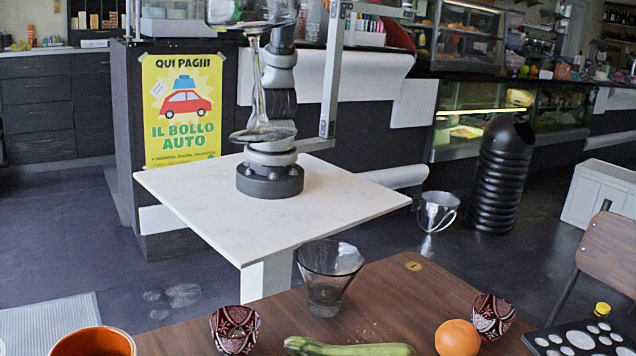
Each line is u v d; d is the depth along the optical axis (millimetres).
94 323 1554
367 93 2191
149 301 1727
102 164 3137
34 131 2725
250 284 1125
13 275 1746
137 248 2101
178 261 2034
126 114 1641
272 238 815
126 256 2022
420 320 641
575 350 402
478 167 2551
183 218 864
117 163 2119
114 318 1598
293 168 1020
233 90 1827
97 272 1868
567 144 3749
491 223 2534
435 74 2435
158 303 1722
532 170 3510
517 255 2359
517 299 1951
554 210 3037
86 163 3065
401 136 2497
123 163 1896
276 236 823
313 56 1856
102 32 2953
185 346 546
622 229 921
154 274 1911
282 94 945
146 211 1782
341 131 2238
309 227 870
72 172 2939
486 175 2497
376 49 2083
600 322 448
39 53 2562
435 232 2484
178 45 1564
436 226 2463
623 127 4572
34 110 2680
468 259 2284
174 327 578
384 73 2162
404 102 2379
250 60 1707
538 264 2275
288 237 824
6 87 2524
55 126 2797
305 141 1136
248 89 1821
